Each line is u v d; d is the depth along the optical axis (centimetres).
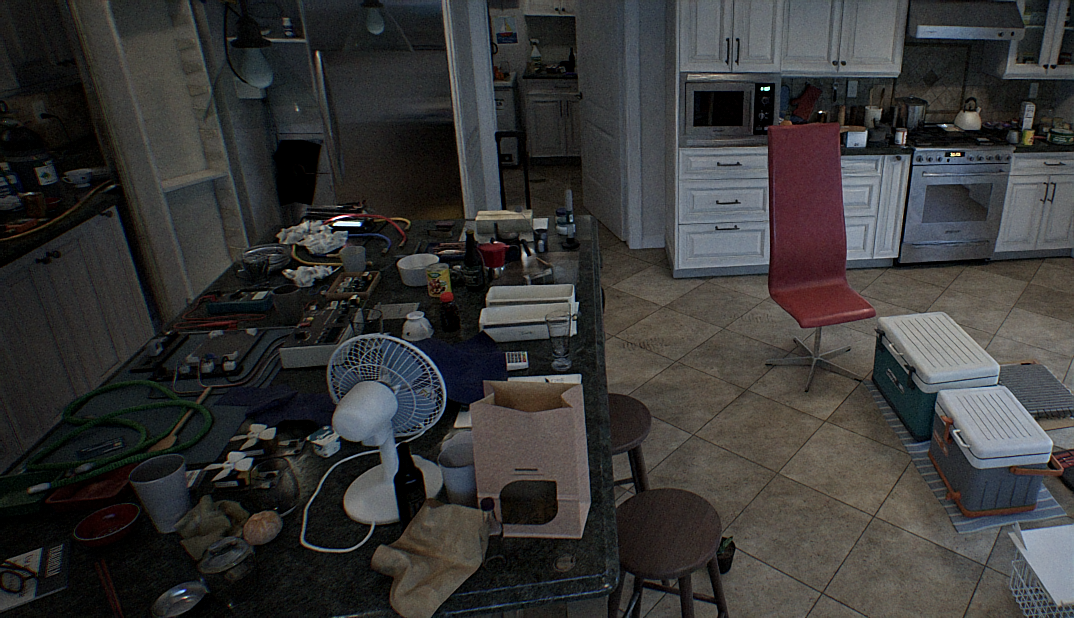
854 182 485.4
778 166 374.9
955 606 251.7
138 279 350.4
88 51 314.7
